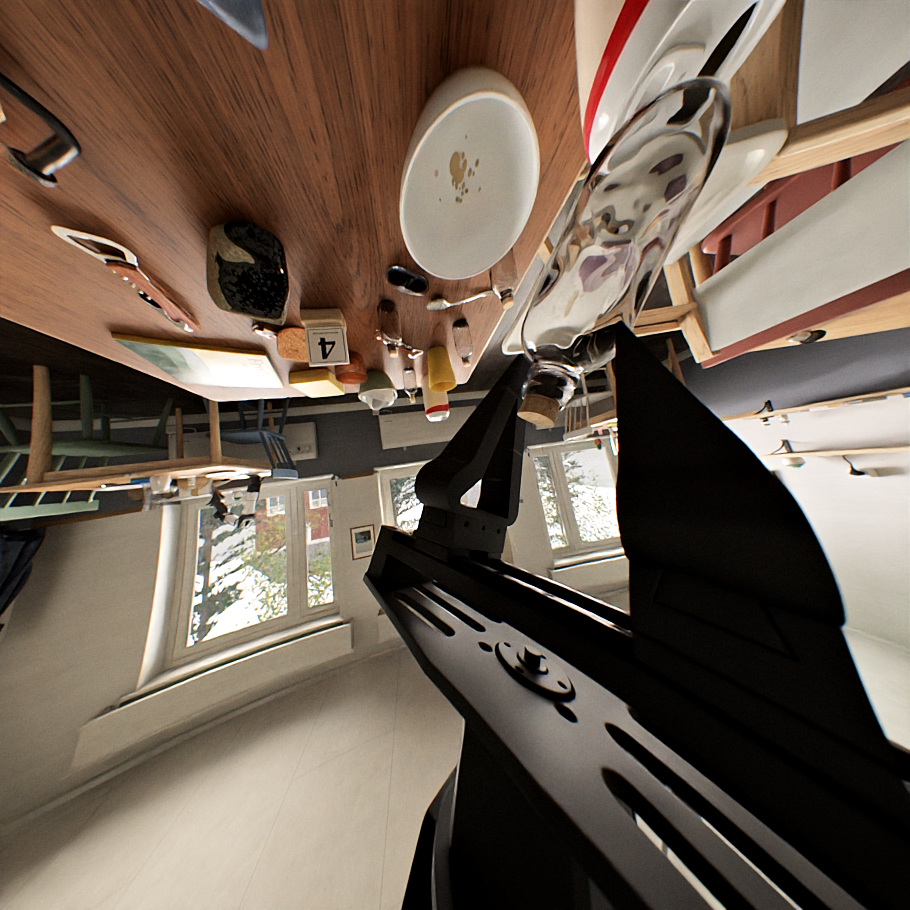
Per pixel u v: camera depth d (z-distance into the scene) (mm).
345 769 1668
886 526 2167
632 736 62
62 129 254
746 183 395
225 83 238
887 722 1774
